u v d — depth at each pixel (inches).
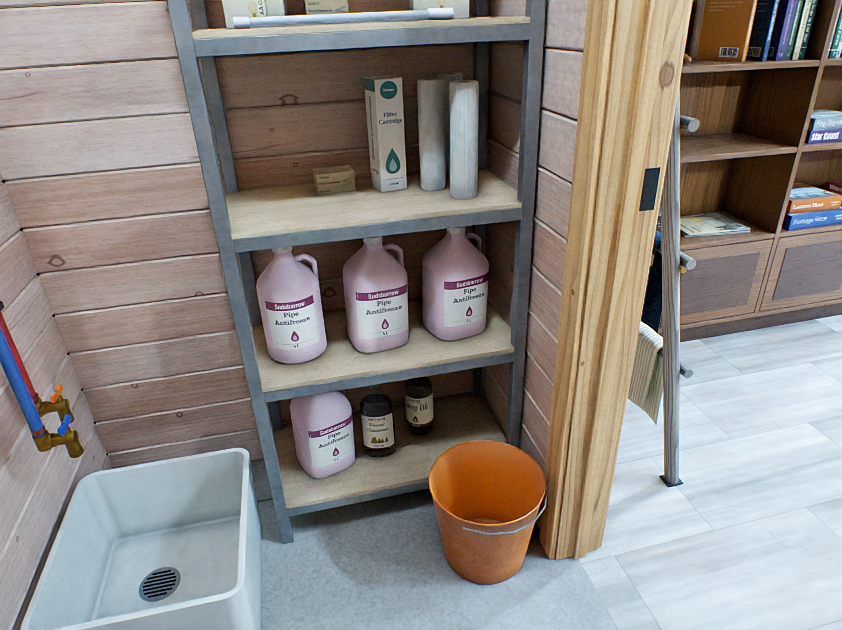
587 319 45.01
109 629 42.70
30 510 48.44
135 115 52.07
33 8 46.66
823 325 97.98
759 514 62.40
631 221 41.32
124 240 56.79
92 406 64.14
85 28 48.08
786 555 57.58
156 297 60.19
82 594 51.36
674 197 48.99
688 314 91.41
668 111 38.53
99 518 57.70
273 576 57.77
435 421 70.28
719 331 95.72
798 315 98.49
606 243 42.20
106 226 55.78
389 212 48.38
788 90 82.01
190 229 57.83
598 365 47.49
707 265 87.61
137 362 63.01
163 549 59.00
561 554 58.06
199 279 60.40
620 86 36.95
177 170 54.99
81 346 60.68
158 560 57.79
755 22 76.44
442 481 58.87
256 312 62.15
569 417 49.71
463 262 54.83
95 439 64.52
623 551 58.92
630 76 36.79
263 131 55.22
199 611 44.02
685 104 88.06
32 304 54.16
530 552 59.28
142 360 63.04
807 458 69.71
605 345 46.11
